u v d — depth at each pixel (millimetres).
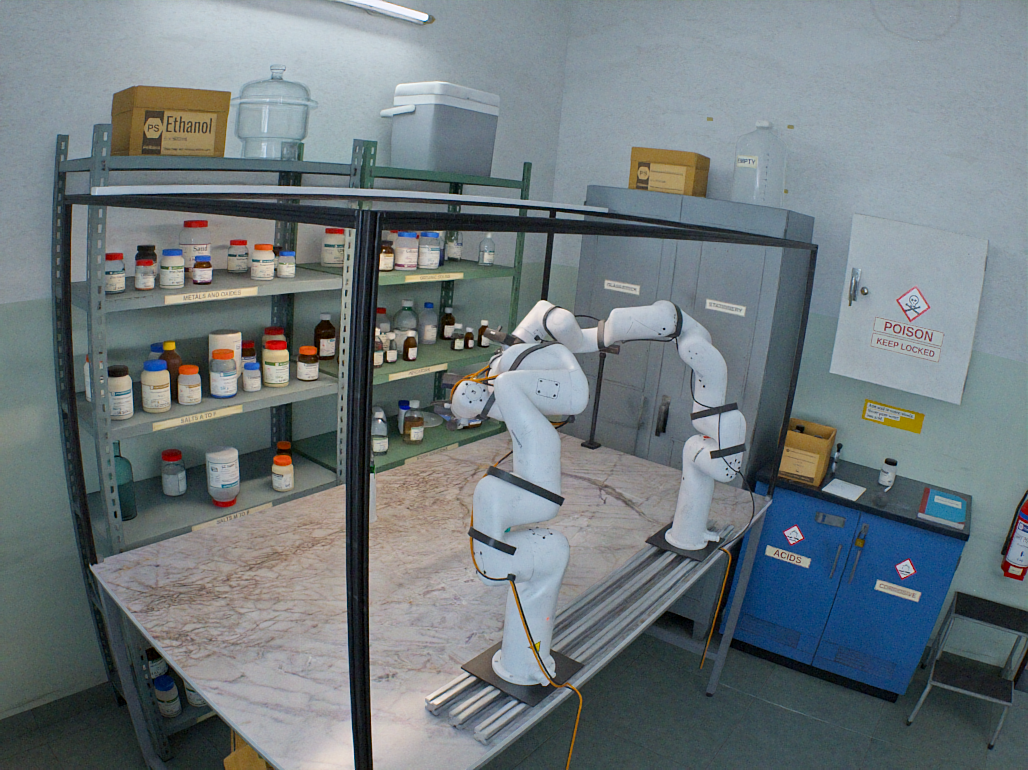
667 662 2838
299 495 2209
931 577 2317
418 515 2050
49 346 1755
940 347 2371
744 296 2647
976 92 2297
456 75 2868
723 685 2682
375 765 1062
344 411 2292
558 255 3690
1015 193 2285
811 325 2952
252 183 2225
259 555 1702
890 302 2473
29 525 1778
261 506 2087
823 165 2792
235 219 2208
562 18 3352
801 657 2689
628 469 2574
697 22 3003
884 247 2452
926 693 2297
